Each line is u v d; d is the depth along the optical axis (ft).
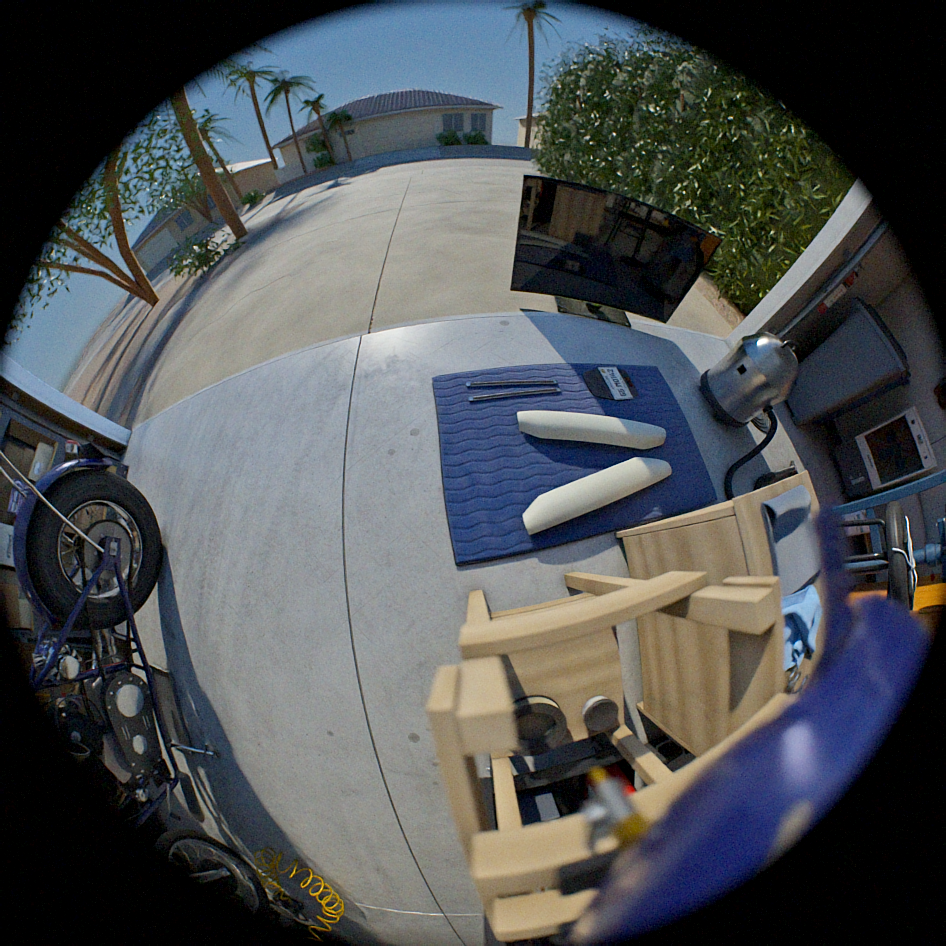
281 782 1.193
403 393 2.830
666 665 1.374
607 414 2.700
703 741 0.771
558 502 2.185
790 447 2.679
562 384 2.831
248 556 2.166
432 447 2.589
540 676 1.333
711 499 2.334
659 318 3.239
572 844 0.173
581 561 2.197
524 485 2.407
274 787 1.136
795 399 2.719
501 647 0.672
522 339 3.147
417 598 2.099
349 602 2.066
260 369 3.130
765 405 1.966
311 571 2.150
